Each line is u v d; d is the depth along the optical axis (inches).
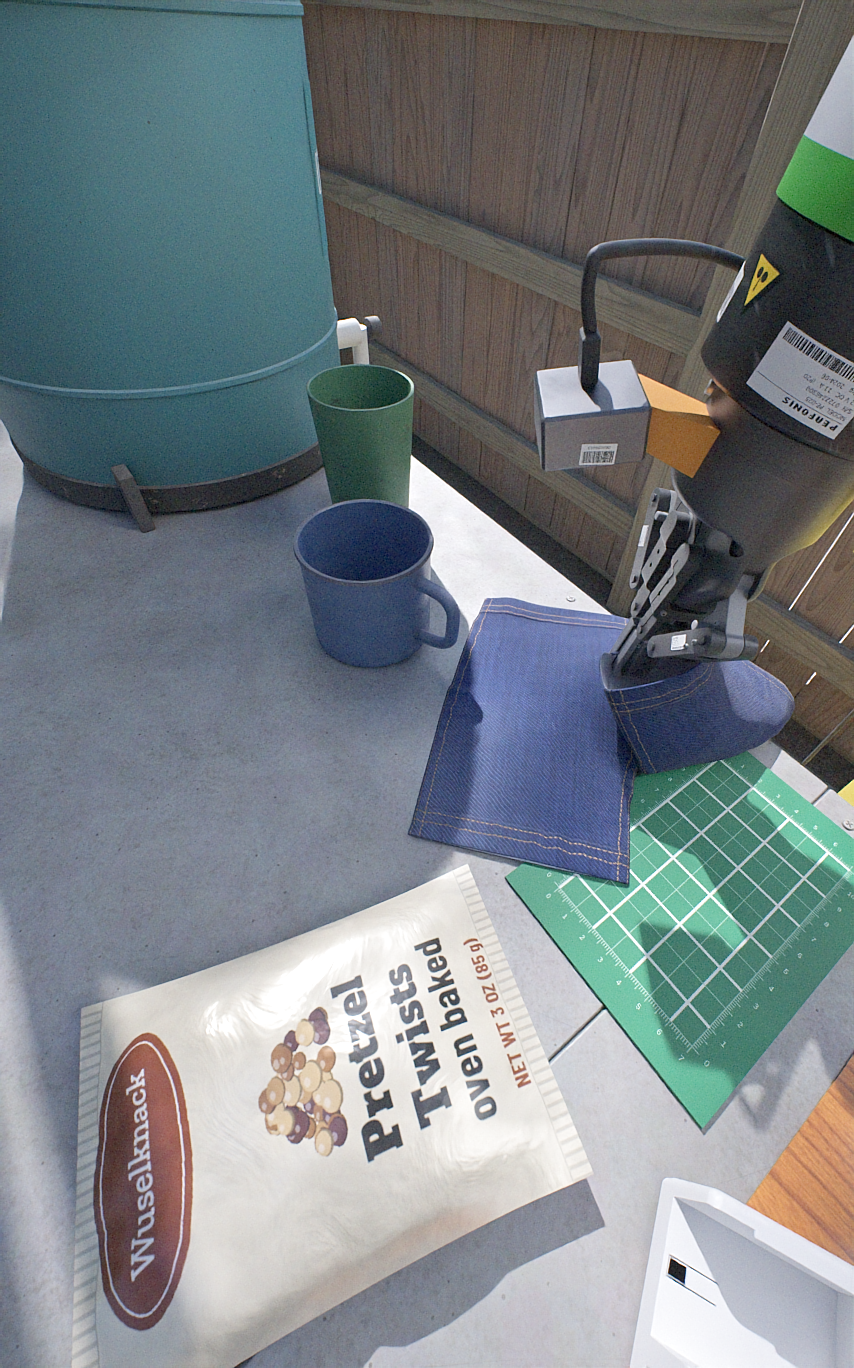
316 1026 8.67
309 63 81.27
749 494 8.93
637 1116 9.43
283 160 15.38
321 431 15.63
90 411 16.68
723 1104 9.59
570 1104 9.49
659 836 12.59
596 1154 9.09
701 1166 9.05
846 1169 9.09
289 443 19.91
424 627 15.59
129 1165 7.89
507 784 12.89
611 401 8.46
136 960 10.56
